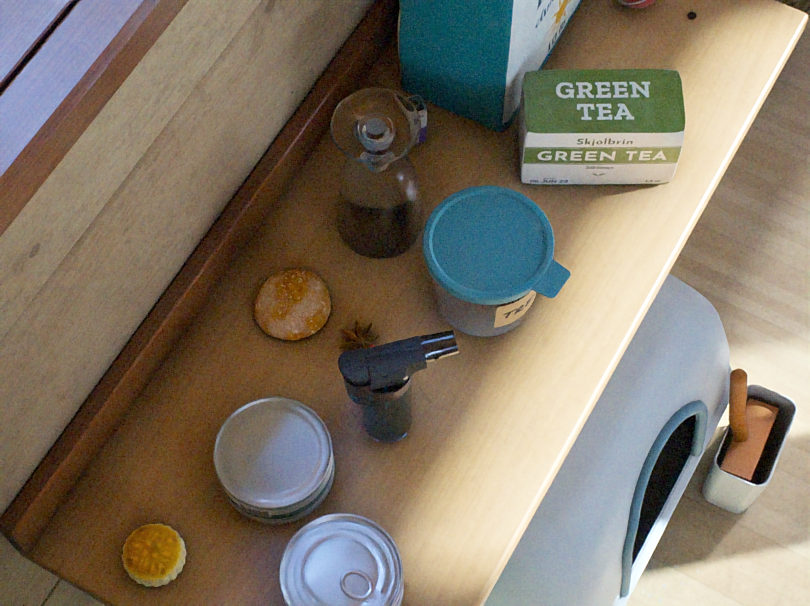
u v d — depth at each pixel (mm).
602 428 1535
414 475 1072
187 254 1103
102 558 1047
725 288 2050
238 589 1036
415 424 1091
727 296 2045
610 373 1115
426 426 1090
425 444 1083
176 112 980
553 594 1514
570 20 1256
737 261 2069
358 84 1223
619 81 1134
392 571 1005
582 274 1145
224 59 1003
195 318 1133
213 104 1021
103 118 887
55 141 765
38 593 1146
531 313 1131
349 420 1093
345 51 1190
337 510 1061
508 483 1069
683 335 1597
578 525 1502
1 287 870
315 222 1170
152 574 1023
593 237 1160
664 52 1240
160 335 1084
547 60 1238
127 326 1063
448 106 1205
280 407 1061
